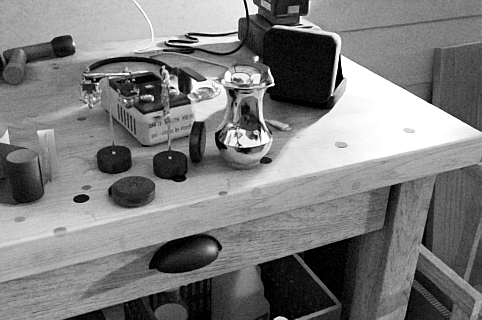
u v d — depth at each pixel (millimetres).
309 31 852
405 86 1614
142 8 1190
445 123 882
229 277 1218
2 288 680
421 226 958
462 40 1626
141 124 760
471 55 1636
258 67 732
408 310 1207
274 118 880
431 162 826
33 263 618
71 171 724
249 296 1209
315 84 863
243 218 719
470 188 1778
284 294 1264
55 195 675
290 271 1216
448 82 1614
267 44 864
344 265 1423
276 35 852
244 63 738
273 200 727
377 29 1482
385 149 801
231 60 1104
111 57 1099
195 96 945
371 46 1496
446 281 1038
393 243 946
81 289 730
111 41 1191
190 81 830
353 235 911
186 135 805
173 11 1221
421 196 923
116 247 655
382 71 1547
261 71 727
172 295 1177
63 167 732
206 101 929
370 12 1442
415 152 802
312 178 739
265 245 837
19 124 836
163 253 754
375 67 1531
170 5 1213
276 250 851
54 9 1117
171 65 1070
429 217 1744
